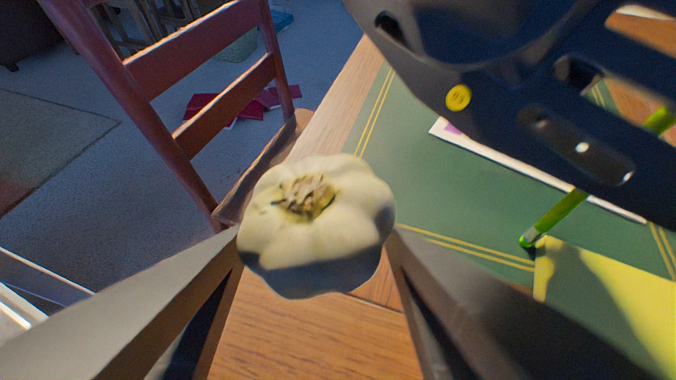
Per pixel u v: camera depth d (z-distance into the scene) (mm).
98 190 1127
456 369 70
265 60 624
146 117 398
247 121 1427
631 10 455
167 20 1858
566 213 148
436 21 67
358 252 72
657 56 68
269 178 89
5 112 1387
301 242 73
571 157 90
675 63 66
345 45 1980
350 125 251
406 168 220
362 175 86
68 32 307
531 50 70
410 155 229
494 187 211
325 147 232
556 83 80
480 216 194
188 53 447
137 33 1973
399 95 282
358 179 84
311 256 72
